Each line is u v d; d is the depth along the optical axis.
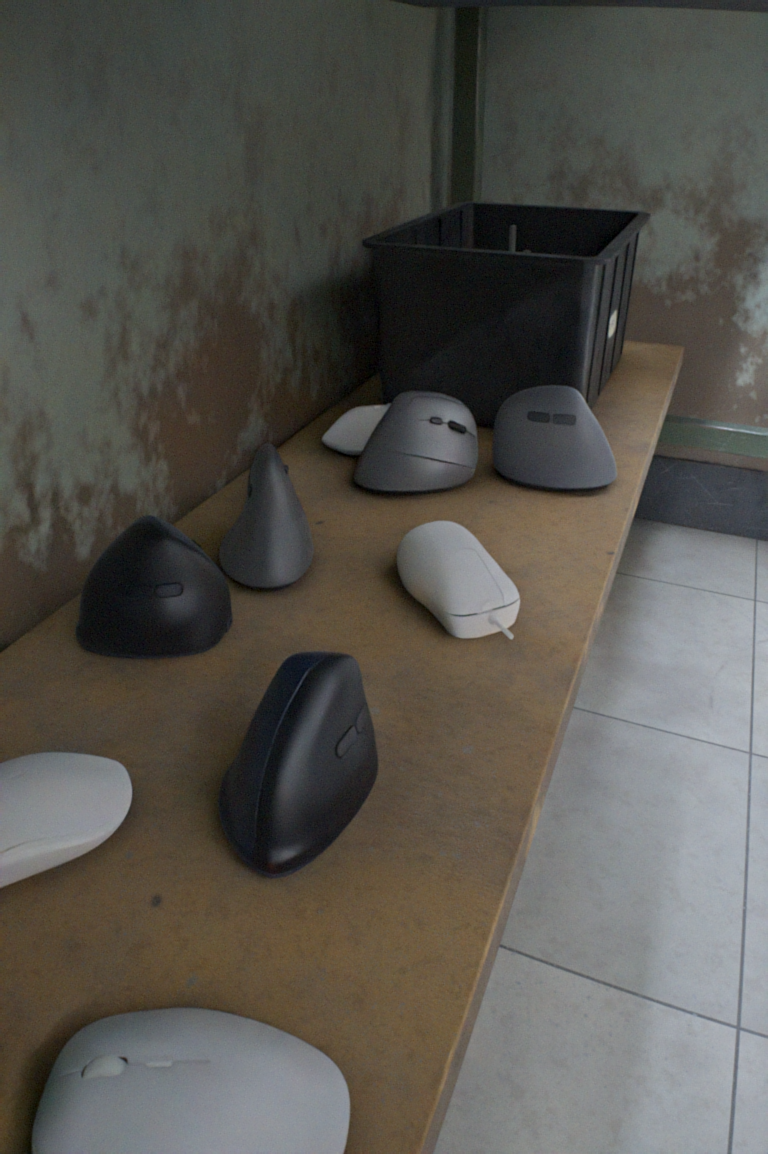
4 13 0.551
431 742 0.502
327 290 1.050
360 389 1.079
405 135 1.220
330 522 0.753
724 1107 0.614
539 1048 0.657
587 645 0.597
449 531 0.638
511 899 0.426
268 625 0.609
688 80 1.233
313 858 0.425
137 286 0.719
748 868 0.808
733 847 0.831
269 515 0.643
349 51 1.026
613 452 0.896
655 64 1.243
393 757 0.491
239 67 0.817
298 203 0.957
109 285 0.687
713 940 0.740
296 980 0.370
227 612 0.591
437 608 0.606
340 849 0.432
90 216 0.657
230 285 0.850
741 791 0.896
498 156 1.368
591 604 0.636
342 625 0.610
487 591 0.595
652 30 1.231
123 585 0.560
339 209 1.054
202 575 0.569
